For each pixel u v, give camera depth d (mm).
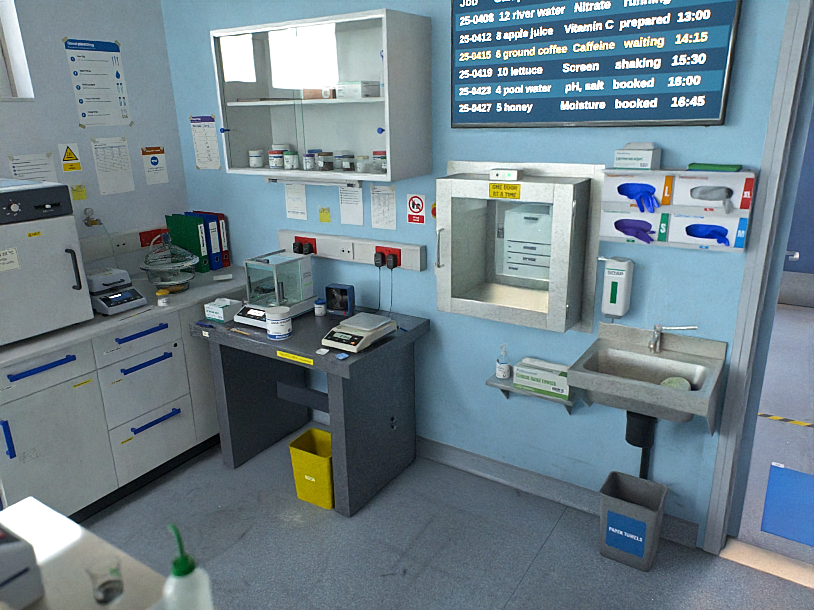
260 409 3312
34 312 2521
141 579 1244
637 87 2186
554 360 2724
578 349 2647
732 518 2614
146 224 3617
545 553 2569
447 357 3046
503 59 2424
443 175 2784
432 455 3271
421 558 2557
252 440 3297
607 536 2500
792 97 1999
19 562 1149
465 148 2688
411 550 2604
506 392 2876
